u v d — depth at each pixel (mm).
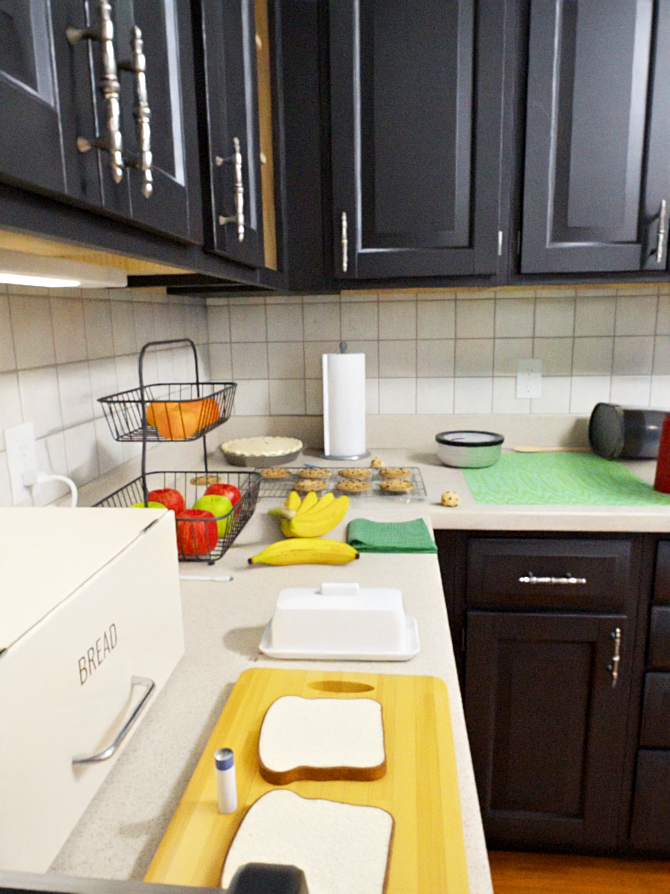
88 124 487
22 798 409
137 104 516
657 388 1775
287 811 461
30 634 421
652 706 1322
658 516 1221
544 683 1334
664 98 1341
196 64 789
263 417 1894
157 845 470
